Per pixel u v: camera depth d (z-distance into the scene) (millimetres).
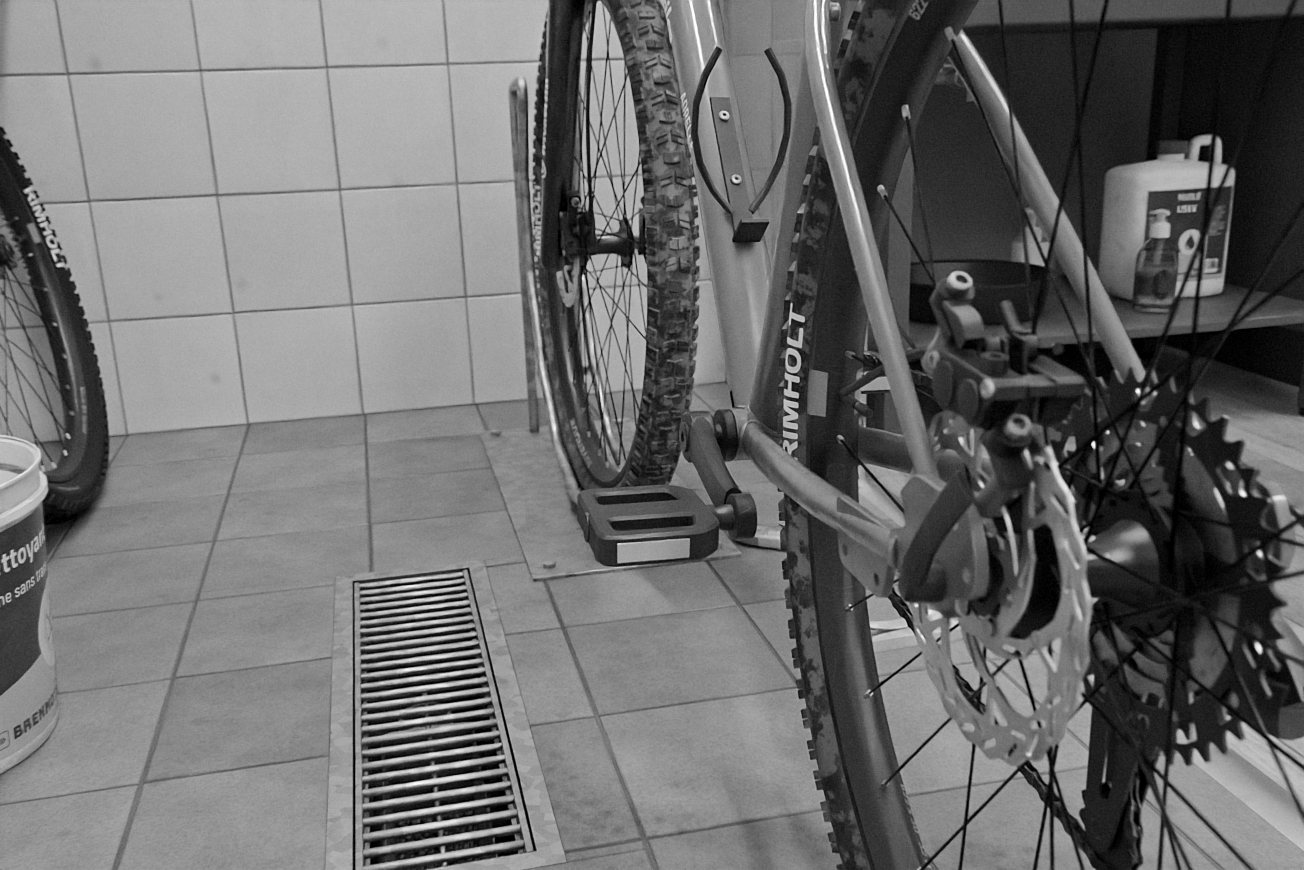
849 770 805
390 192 2149
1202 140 2107
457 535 1634
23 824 1026
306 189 2117
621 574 1489
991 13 1703
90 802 1054
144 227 2075
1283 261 2213
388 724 1167
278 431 2153
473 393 2280
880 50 698
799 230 817
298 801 1043
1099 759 627
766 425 950
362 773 1093
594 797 1033
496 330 2256
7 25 1952
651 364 1312
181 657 1317
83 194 2041
